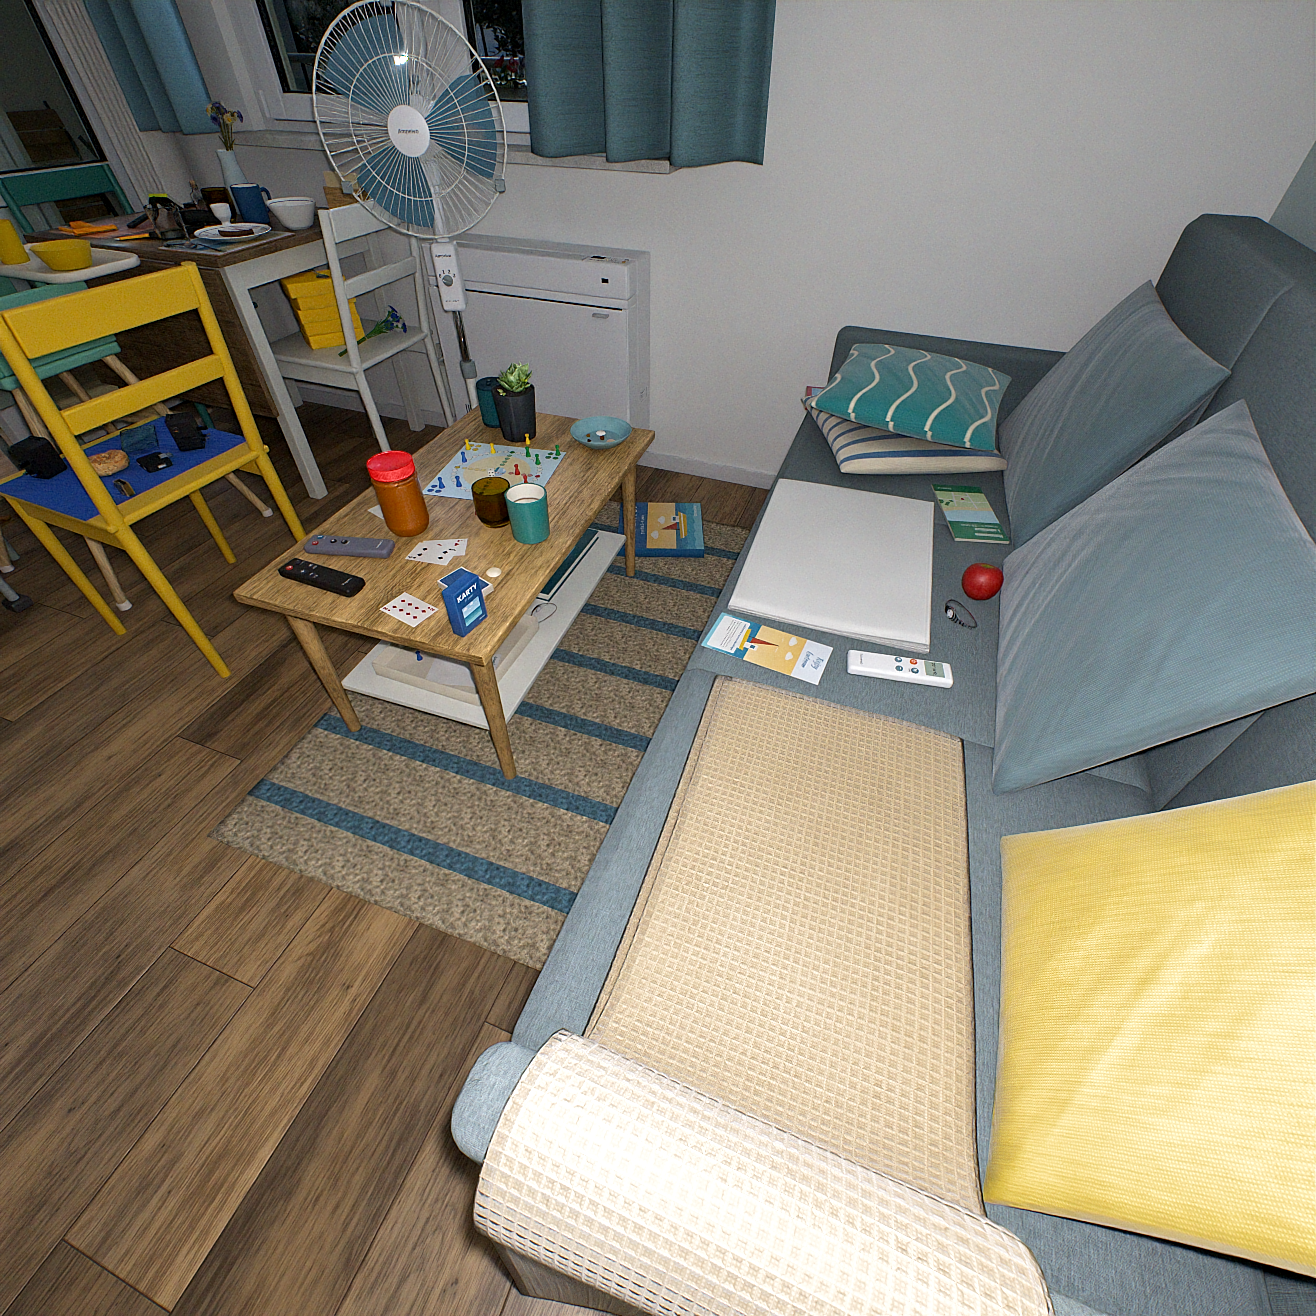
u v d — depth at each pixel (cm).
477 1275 82.9
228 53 198.5
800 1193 42.9
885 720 95.7
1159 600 78.1
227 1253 84.1
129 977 108.7
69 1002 105.8
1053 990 61.5
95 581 187.5
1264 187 140.0
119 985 107.7
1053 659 88.3
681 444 232.0
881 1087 61.6
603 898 77.6
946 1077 62.4
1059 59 138.3
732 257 186.1
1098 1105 53.2
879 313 182.2
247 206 193.1
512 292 196.1
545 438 160.4
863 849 80.3
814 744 92.4
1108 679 79.1
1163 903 58.5
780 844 80.8
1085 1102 54.1
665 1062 61.9
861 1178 45.1
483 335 208.0
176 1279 82.3
